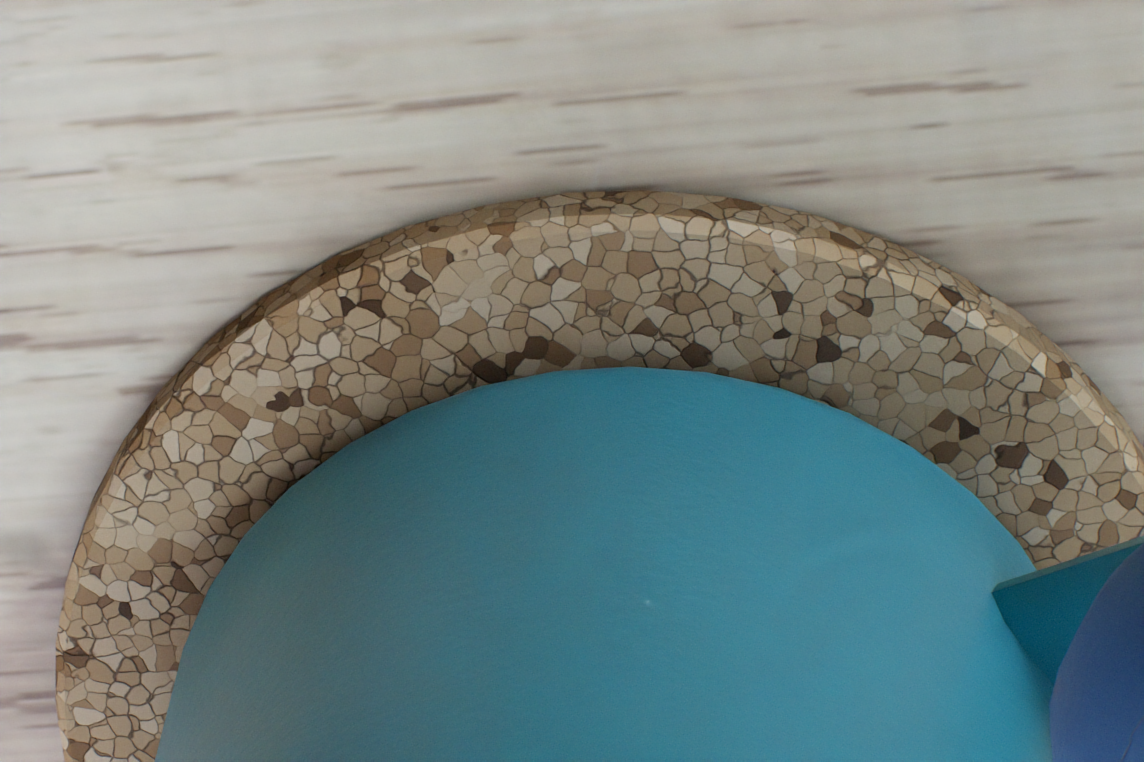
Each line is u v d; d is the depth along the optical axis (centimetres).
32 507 28.4
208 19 25.9
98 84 26.2
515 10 25.6
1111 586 9.6
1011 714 23.7
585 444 25.0
